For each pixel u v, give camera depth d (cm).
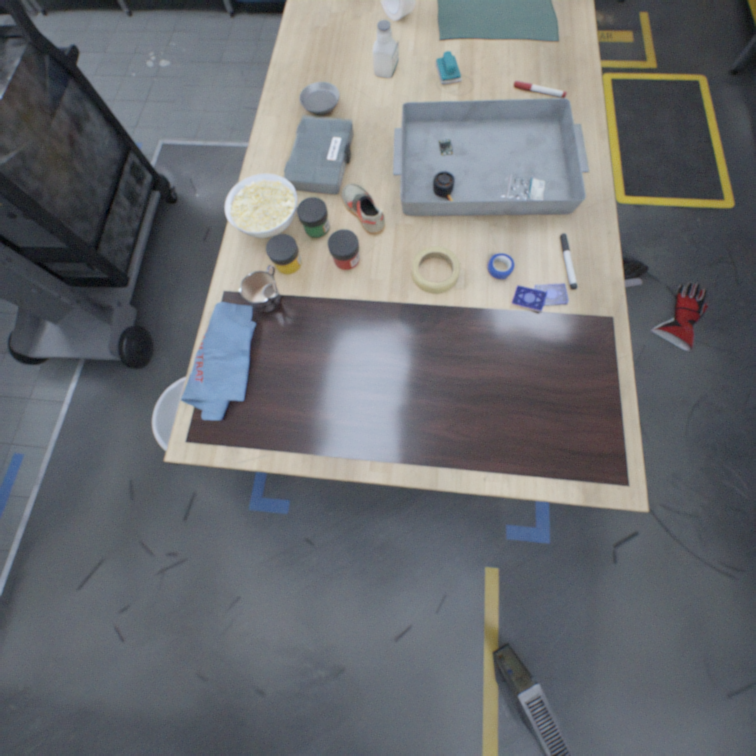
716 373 161.1
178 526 152.7
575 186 86.6
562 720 127.4
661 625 134.3
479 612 138.3
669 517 144.9
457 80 102.1
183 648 139.4
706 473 149.1
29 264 135.5
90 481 160.1
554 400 74.4
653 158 197.1
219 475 158.2
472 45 106.8
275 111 102.6
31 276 131.6
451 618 138.2
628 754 123.8
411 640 136.7
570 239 85.7
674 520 144.5
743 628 132.8
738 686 127.9
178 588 145.7
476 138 95.7
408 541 146.8
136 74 237.3
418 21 111.0
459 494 151.2
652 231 184.0
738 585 136.9
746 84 210.0
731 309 169.6
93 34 251.6
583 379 75.4
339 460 73.0
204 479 158.0
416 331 80.4
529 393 75.1
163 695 135.2
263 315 83.4
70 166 142.5
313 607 141.4
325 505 152.4
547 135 94.8
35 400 172.7
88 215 151.3
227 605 143.1
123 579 147.7
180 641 140.2
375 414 75.3
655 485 148.6
